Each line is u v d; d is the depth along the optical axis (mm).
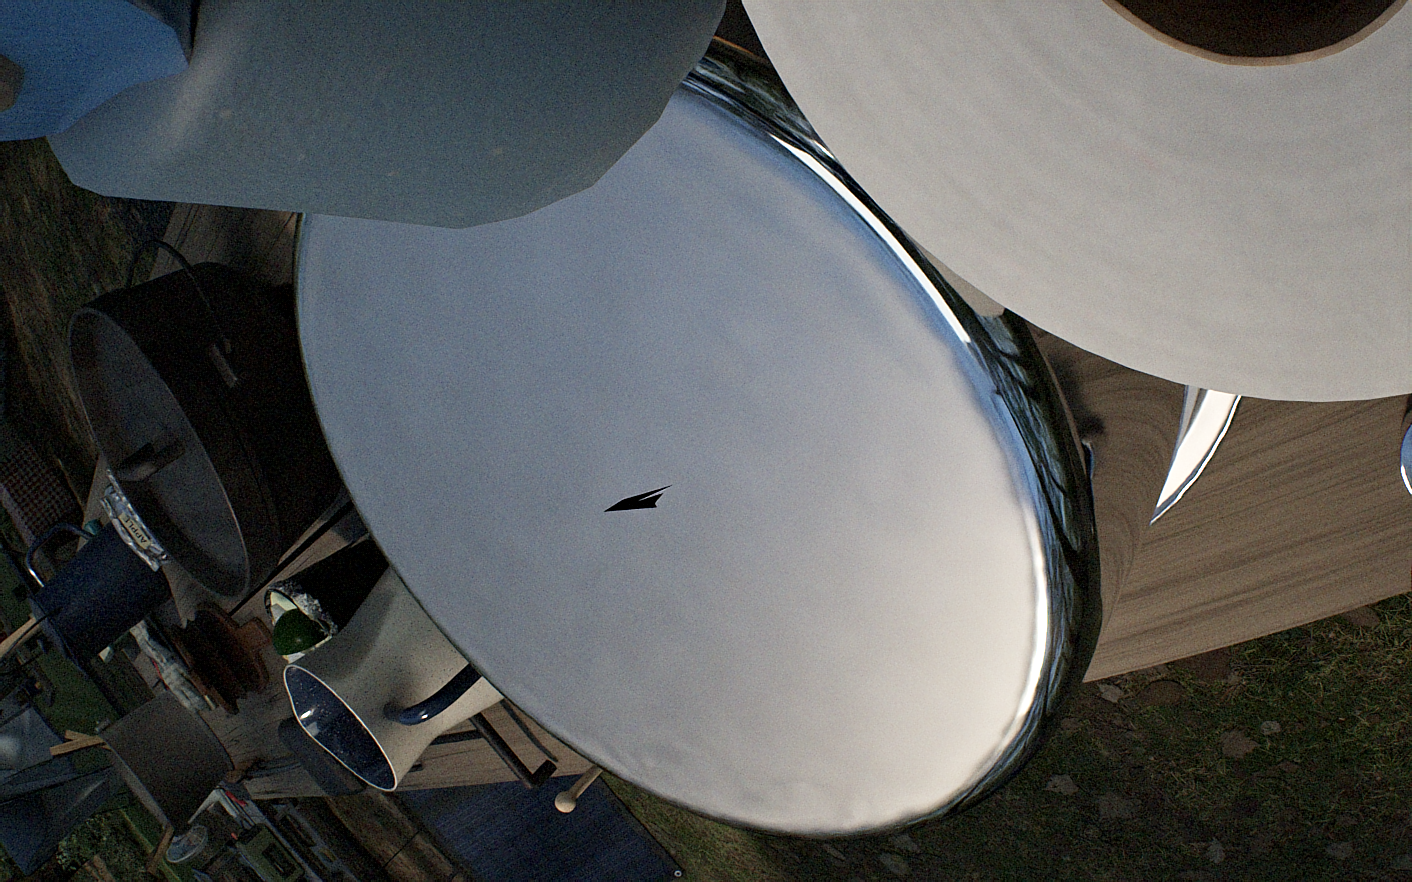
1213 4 115
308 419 593
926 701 244
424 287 266
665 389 237
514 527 301
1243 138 94
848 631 246
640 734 325
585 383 250
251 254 650
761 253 203
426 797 2483
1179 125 97
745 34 197
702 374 228
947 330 189
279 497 579
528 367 259
